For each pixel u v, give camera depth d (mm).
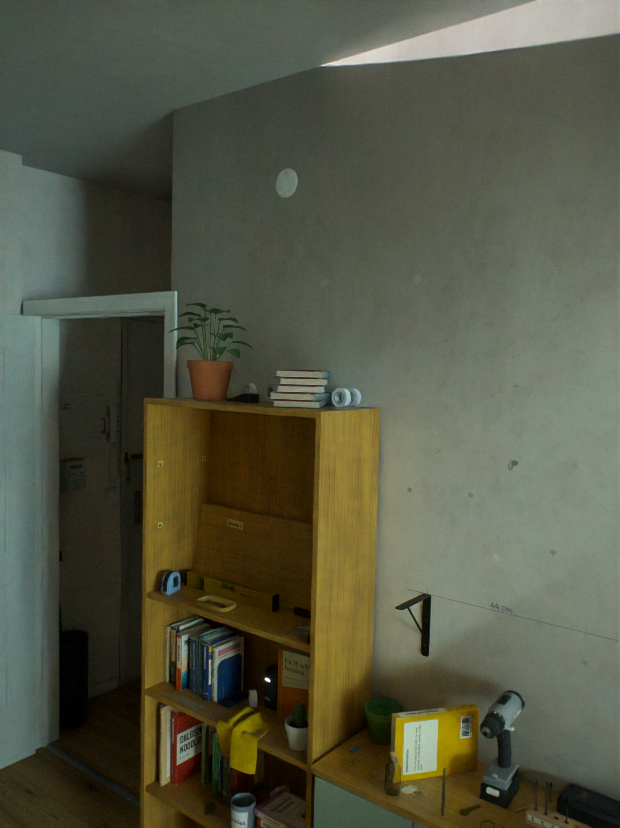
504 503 1863
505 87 1817
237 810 2117
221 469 2479
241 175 2392
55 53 2133
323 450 1865
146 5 1832
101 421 3696
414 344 2010
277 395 1983
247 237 2386
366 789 1784
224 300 2464
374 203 2073
